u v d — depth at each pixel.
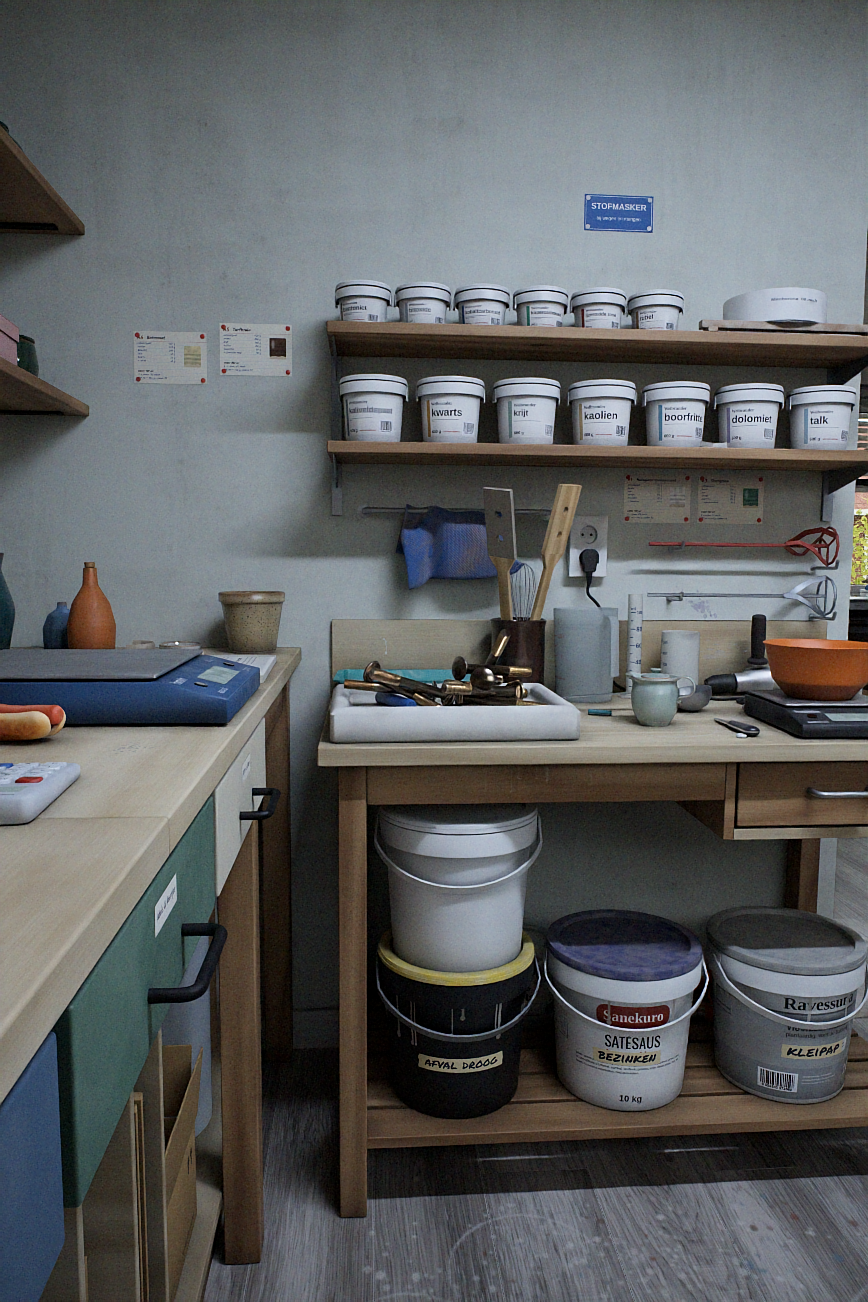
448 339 1.726
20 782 0.672
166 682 1.002
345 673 1.910
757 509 1.983
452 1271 1.379
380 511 1.875
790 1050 1.562
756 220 1.924
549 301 1.764
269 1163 1.626
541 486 1.945
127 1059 0.550
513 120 1.867
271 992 1.934
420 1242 1.438
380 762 1.388
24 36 1.780
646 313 1.790
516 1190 1.560
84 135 1.807
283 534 1.914
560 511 1.757
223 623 1.922
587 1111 1.556
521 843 1.506
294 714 1.953
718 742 1.441
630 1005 1.521
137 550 1.894
